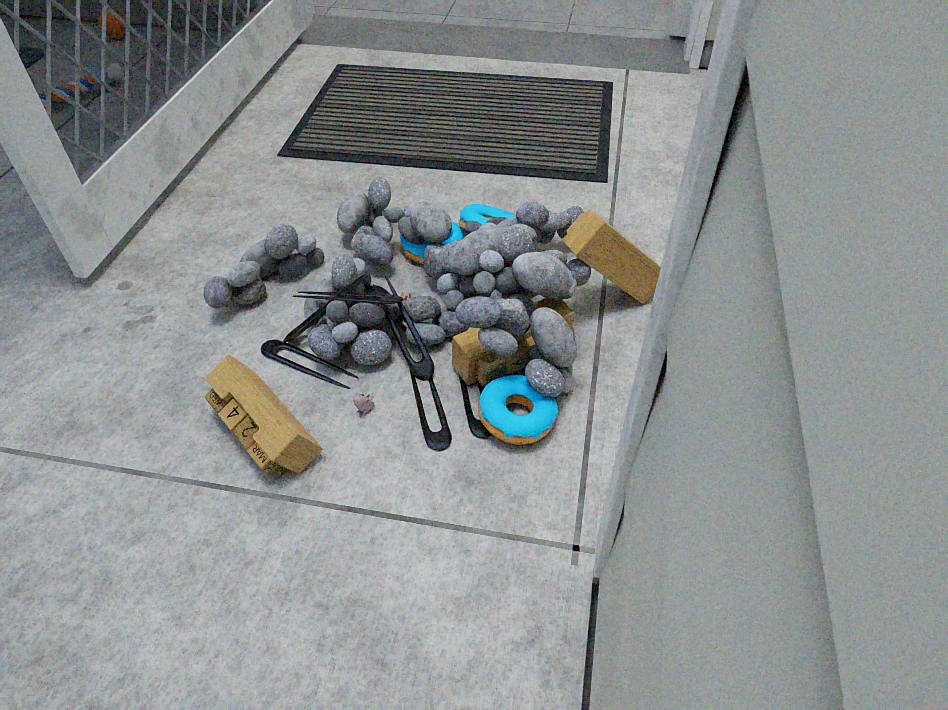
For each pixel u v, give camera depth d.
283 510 0.775
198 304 1.007
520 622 0.688
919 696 0.096
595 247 0.895
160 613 0.696
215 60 1.272
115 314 0.994
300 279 1.043
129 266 1.067
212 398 0.839
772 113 0.225
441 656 0.666
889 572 0.109
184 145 1.212
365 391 0.893
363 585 0.715
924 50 0.128
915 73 0.130
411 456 0.823
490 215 1.101
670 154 1.275
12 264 1.072
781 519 0.183
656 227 1.125
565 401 0.879
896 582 0.106
